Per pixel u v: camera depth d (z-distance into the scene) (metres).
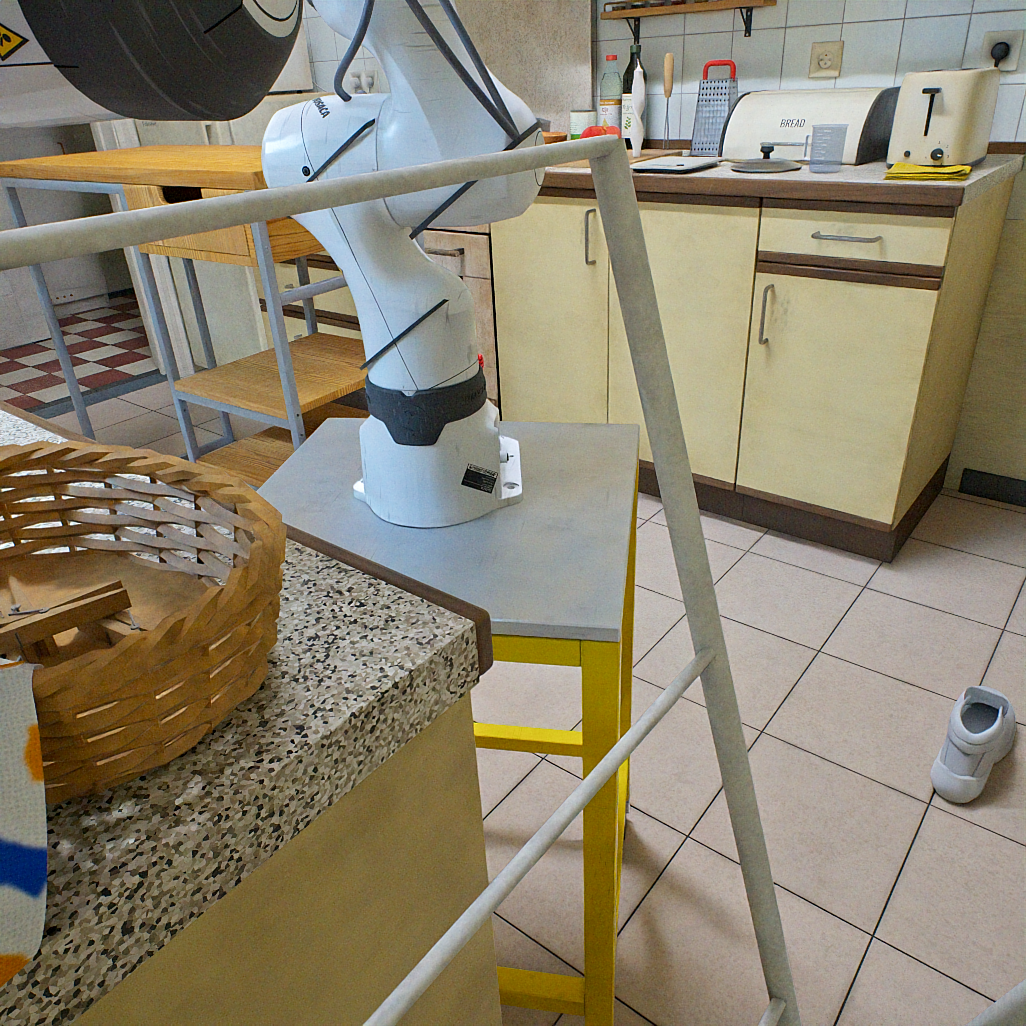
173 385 2.085
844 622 1.846
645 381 0.309
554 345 2.340
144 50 0.248
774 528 2.213
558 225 2.168
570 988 0.934
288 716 0.341
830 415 1.915
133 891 0.275
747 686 1.673
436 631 0.388
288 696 0.352
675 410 0.314
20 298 4.134
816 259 1.790
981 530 2.168
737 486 2.151
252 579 0.311
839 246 1.750
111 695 0.274
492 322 2.442
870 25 2.042
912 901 1.233
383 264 0.723
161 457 0.410
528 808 1.423
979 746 1.347
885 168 1.837
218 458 2.187
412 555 0.773
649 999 1.123
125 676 0.272
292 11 0.280
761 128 2.022
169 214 0.166
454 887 0.448
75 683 0.263
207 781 0.311
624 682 1.194
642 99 2.051
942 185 1.572
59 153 4.475
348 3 0.611
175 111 0.274
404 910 0.414
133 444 2.971
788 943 1.184
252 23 0.260
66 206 4.570
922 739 1.522
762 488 2.108
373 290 0.726
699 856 1.321
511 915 1.244
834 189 1.691
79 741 0.283
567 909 1.248
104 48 0.248
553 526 0.809
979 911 1.214
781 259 1.837
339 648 0.380
